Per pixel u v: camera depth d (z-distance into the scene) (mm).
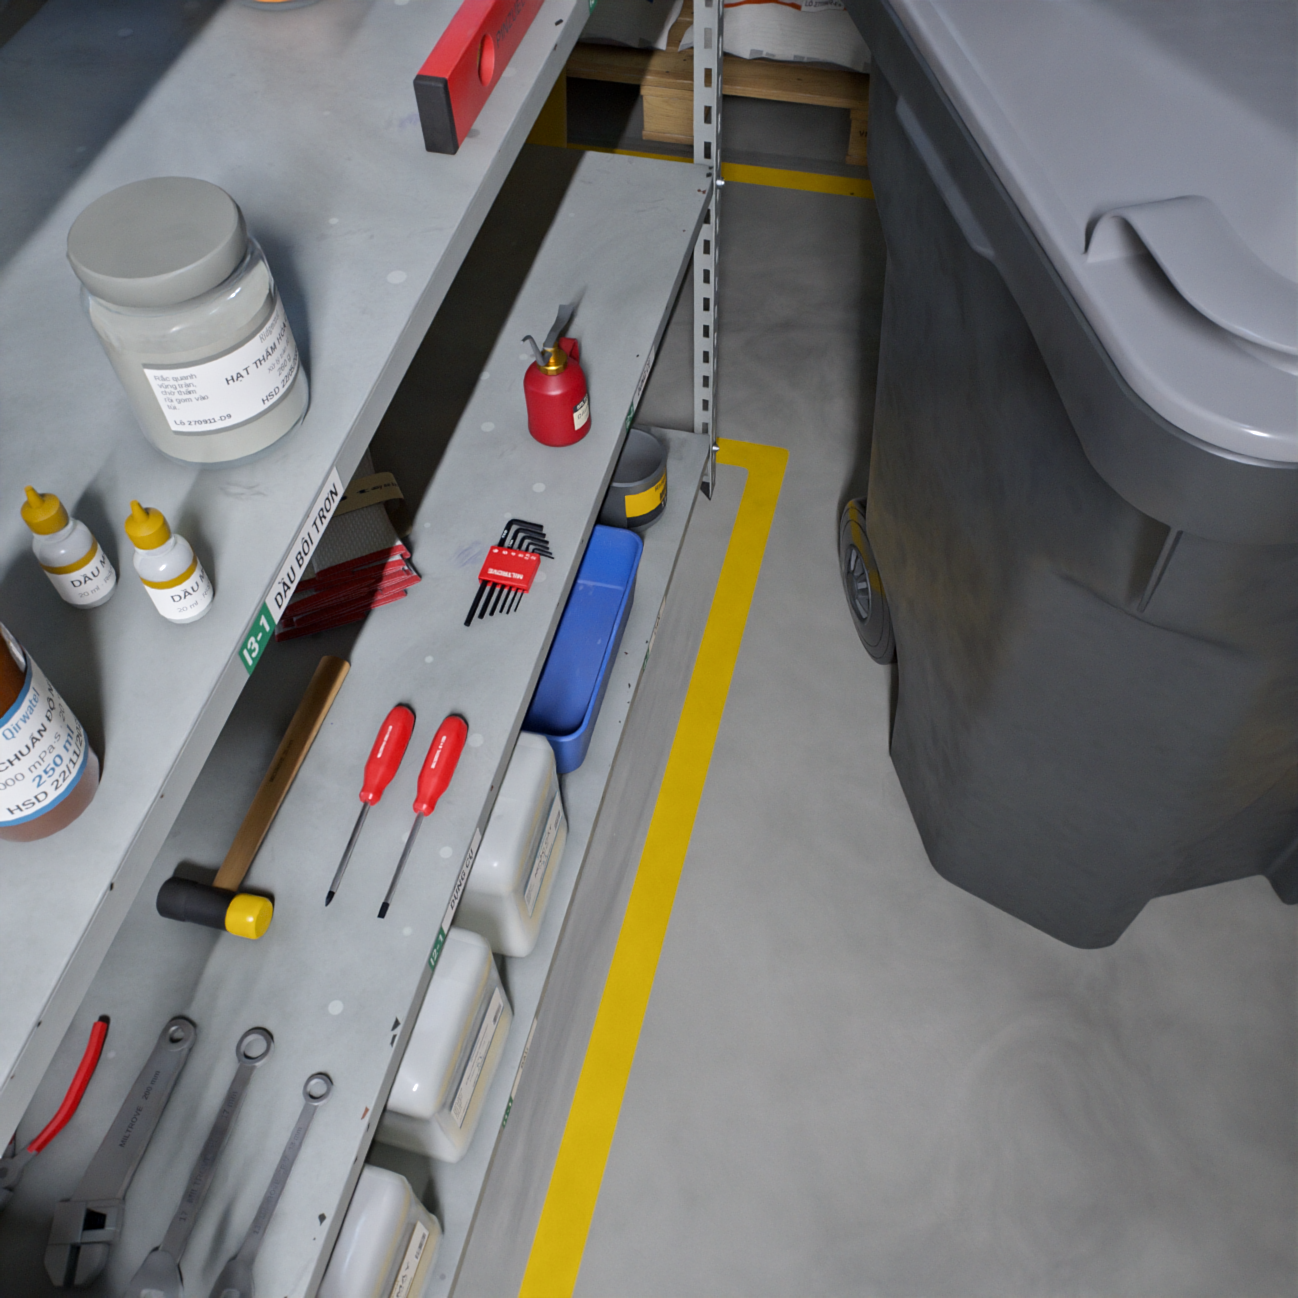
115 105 915
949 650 1435
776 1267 1478
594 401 1429
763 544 2098
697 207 1624
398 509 1341
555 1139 1567
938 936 1703
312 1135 981
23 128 902
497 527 1327
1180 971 1666
